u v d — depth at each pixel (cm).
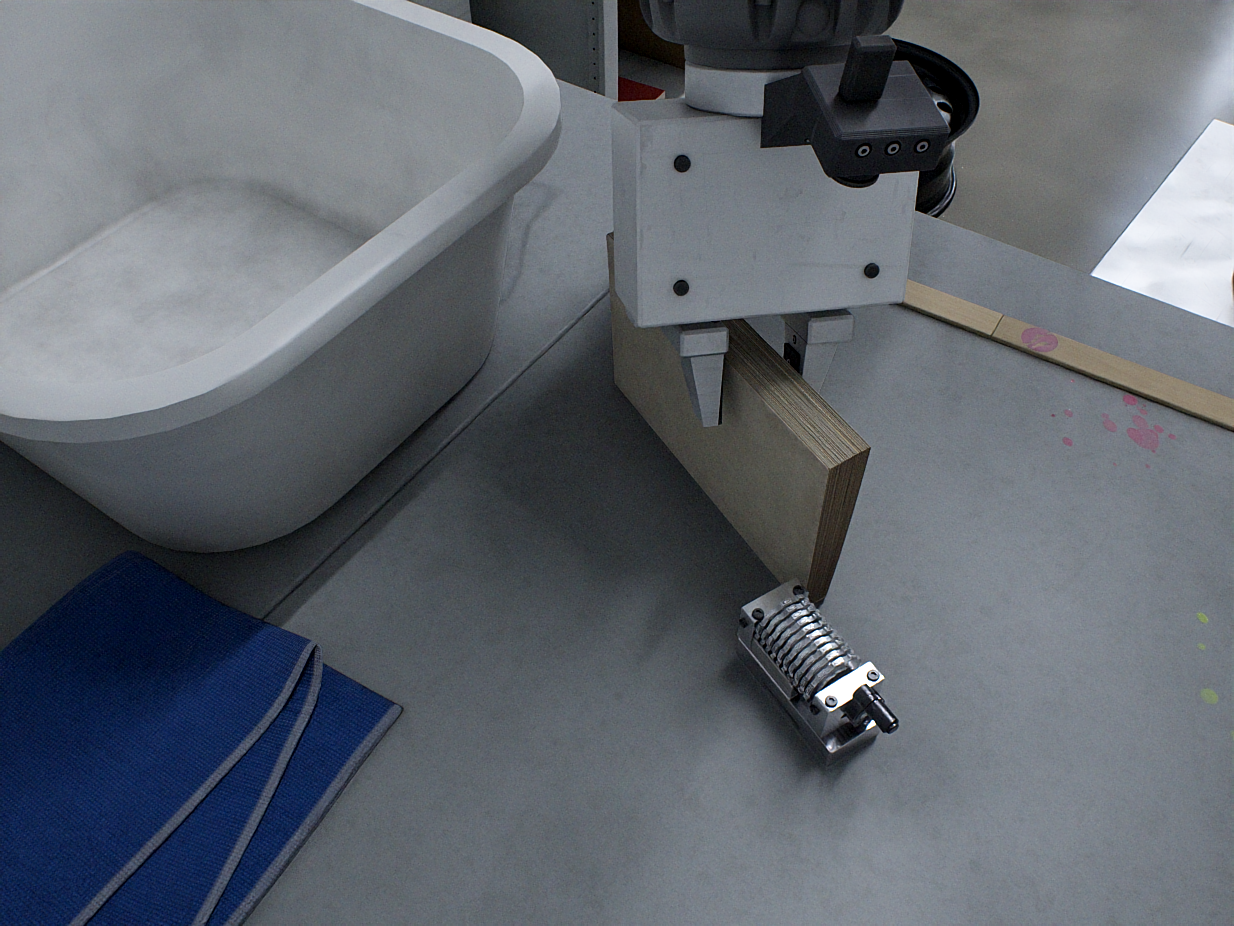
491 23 177.5
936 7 264.2
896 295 42.9
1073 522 52.9
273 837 42.3
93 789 43.0
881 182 40.5
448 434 57.0
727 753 45.0
